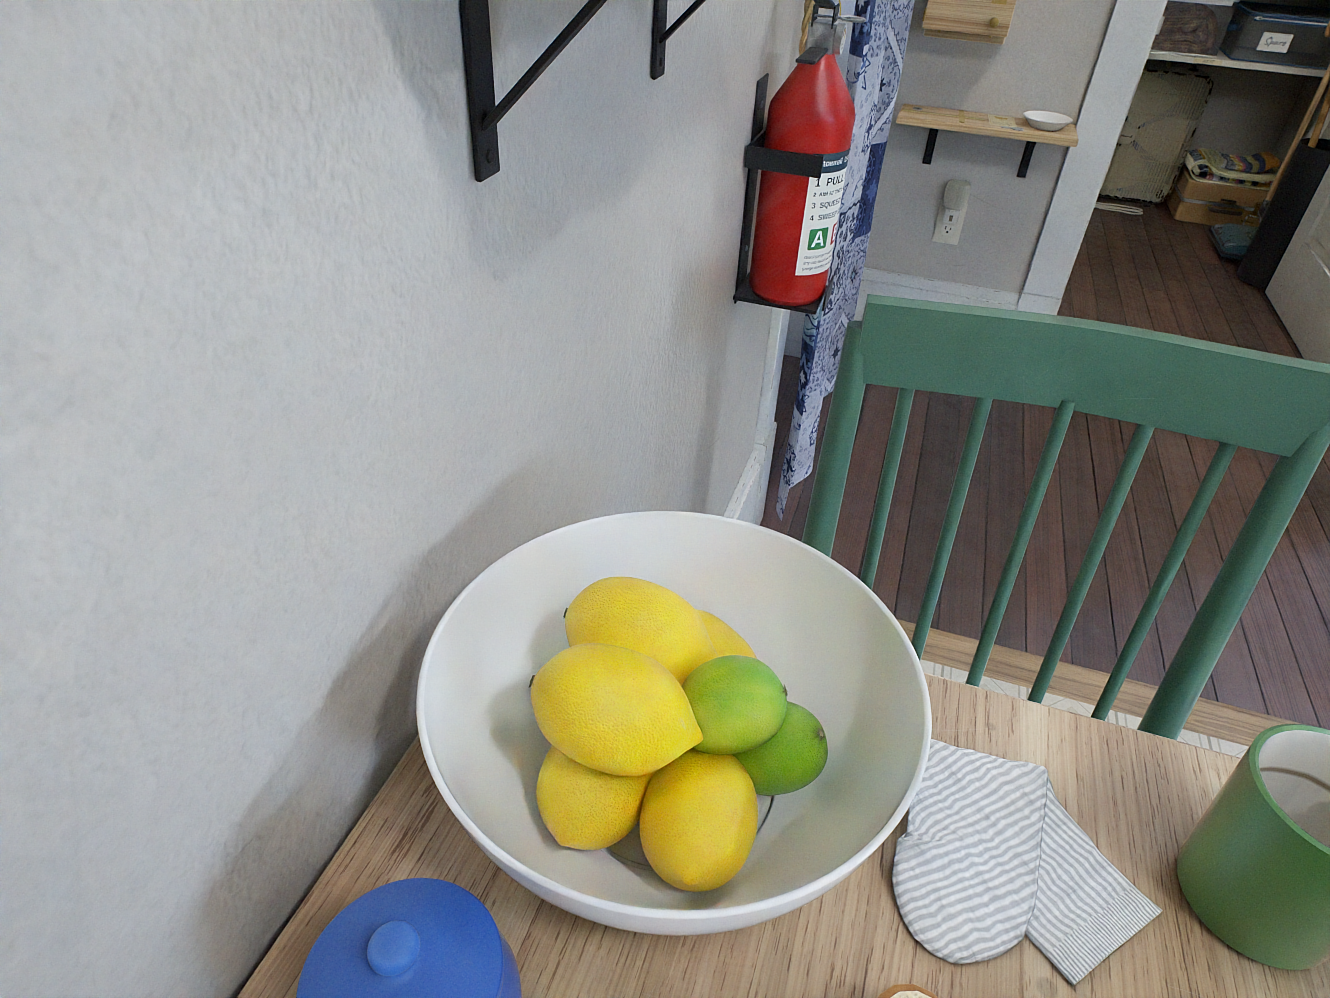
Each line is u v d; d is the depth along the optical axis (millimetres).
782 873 407
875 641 467
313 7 309
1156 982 410
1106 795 491
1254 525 727
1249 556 736
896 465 795
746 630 524
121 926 323
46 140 229
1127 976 411
